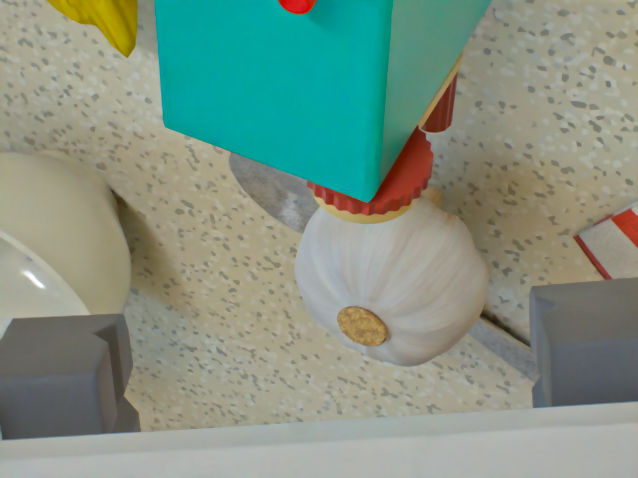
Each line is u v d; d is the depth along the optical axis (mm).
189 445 92
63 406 131
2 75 546
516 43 436
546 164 463
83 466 90
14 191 523
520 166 468
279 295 567
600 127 444
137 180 555
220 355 611
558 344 128
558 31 426
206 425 653
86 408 131
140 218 570
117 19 464
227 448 91
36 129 560
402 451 89
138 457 91
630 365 129
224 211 546
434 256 449
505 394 550
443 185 489
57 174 537
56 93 540
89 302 521
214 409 641
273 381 608
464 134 469
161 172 546
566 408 95
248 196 534
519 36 433
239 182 519
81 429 131
